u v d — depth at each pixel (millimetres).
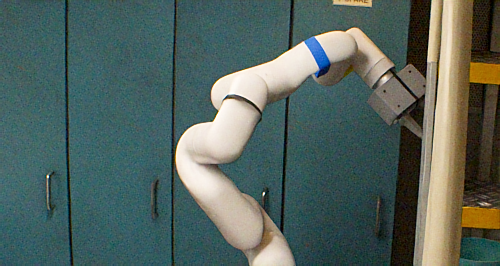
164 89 2412
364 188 2465
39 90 2430
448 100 977
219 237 2529
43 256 2578
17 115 2455
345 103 2398
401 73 2029
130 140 2459
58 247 2567
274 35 2354
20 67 2414
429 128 1547
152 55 2386
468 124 2978
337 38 1933
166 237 2538
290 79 1902
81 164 2488
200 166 1845
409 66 2045
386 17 2326
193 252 2547
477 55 1654
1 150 2488
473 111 2931
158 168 2479
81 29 2374
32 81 2424
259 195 2486
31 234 2560
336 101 2398
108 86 2417
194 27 2358
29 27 2379
